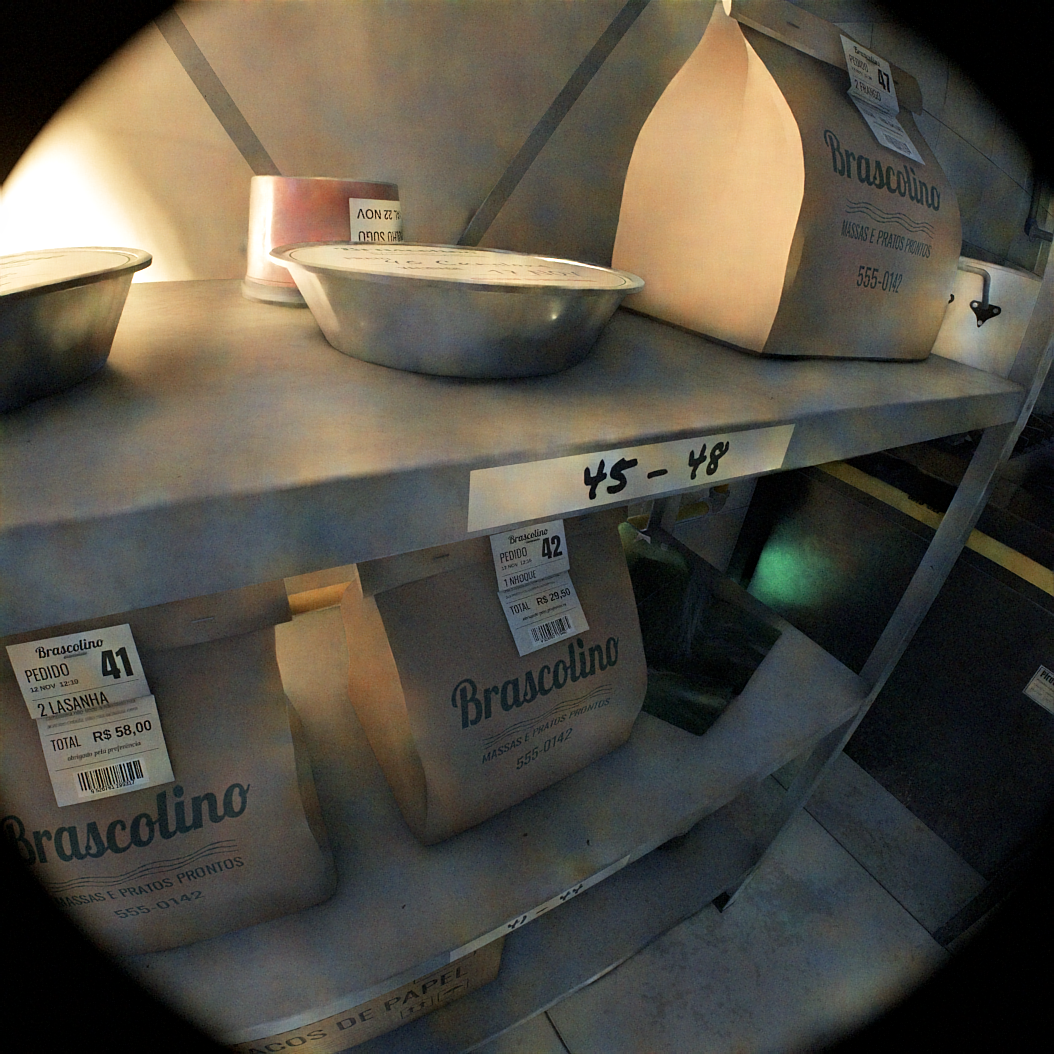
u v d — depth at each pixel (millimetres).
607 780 473
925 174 357
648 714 543
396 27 444
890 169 330
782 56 312
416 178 523
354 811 422
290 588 677
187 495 124
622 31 481
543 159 576
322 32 419
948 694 801
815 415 243
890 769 905
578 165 599
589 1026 696
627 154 621
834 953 794
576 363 261
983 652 747
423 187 531
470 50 485
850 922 841
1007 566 584
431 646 371
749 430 221
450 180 540
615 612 449
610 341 330
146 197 417
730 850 798
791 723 547
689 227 390
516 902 374
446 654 374
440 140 516
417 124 498
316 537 146
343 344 233
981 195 1048
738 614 687
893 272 354
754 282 335
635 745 509
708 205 378
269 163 404
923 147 377
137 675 276
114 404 169
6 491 116
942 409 319
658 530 872
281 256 209
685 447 205
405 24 446
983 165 1003
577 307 217
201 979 294
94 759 262
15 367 148
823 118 306
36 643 250
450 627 381
